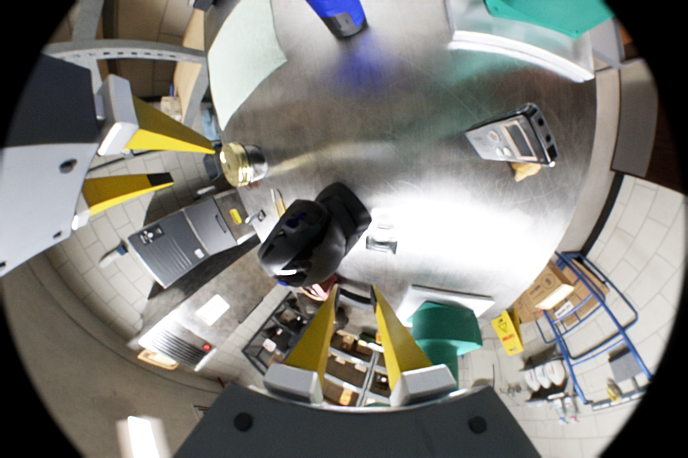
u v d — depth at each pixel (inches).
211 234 37.21
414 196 6.20
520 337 20.83
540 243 3.38
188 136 2.29
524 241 3.99
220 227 37.14
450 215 5.75
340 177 7.44
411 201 6.40
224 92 6.98
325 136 6.49
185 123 15.02
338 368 62.19
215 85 6.79
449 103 3.42
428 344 6.87
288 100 5.99
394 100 4.31
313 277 4.22
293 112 6.33
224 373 45.38
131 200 20.18
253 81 5.77
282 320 88.40
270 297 92.04
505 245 4.73
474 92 2.66
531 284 14.45
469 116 3.29
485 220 4.90
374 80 4.10
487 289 6.35
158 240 22.58
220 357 47.42
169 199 35.43
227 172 7.88
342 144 6.38
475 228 5.35
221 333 34.62
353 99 4.92
